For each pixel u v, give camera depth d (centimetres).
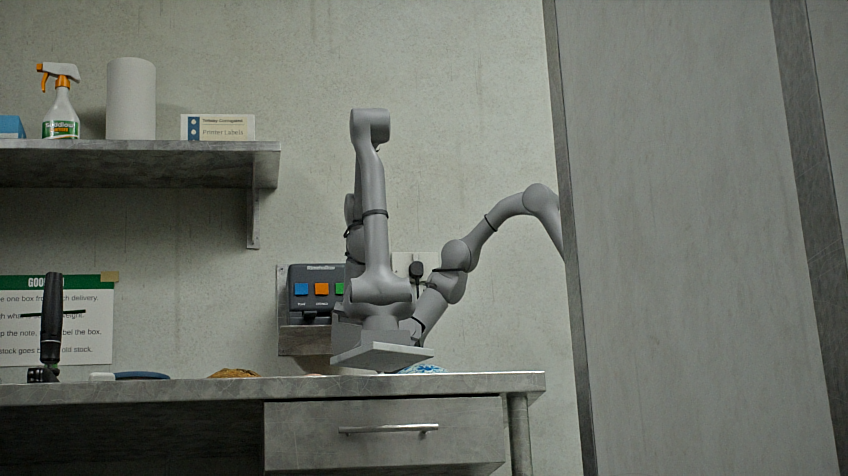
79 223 303.4
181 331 299.0
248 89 320.5
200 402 231.4
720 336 83.4
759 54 77.2
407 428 230.1
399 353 221.9
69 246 301.3
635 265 100.7
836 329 50.6
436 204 318.4
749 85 78.7
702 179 86.4
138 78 298.4
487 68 332.3
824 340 51.6
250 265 306.4
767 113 76.1
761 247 76.9
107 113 297.7
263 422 235.0
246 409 239.9
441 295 285.0
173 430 255.6
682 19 90.2
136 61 299.5
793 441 72.8
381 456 232.2
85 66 315.9
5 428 243.2
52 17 318.6
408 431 234.3
